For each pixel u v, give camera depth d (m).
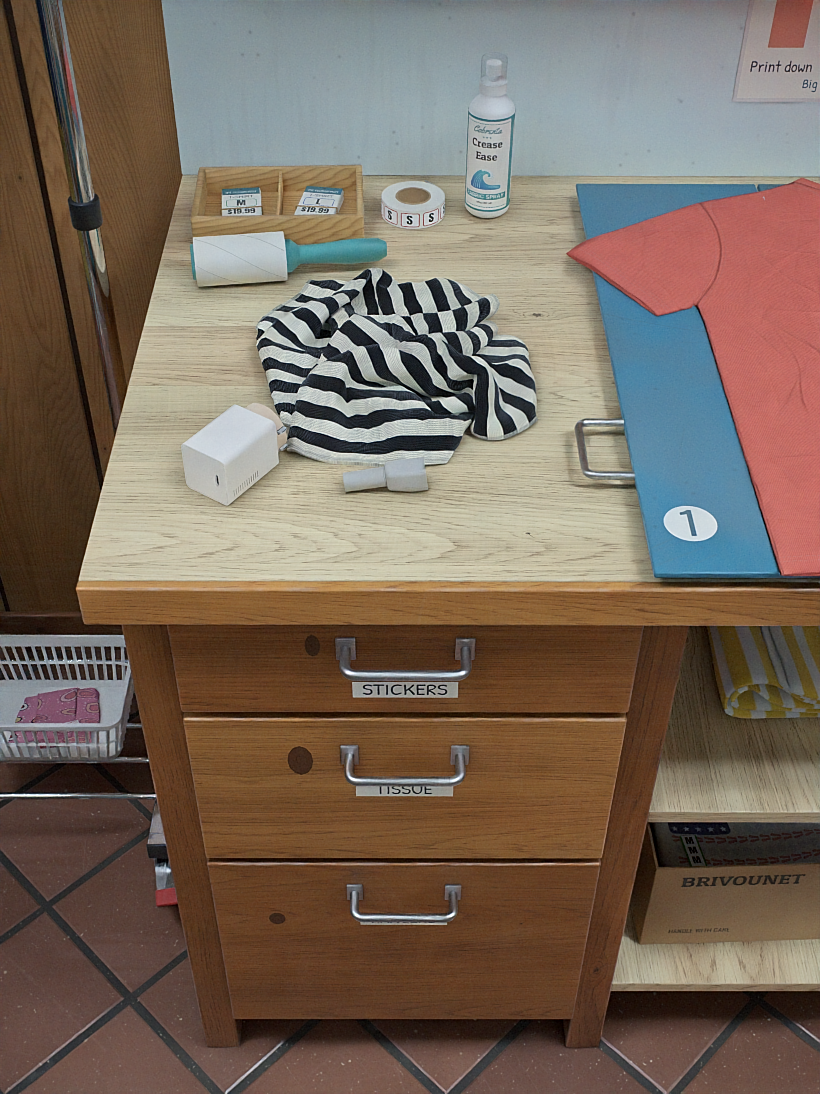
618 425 1.276
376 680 1.193
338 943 1.566
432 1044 1.778
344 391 1.286
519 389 1.318
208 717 1.291
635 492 1.229
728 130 1.642
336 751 1.322
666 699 1.294
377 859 1.460
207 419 1.308
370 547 1.172
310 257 1.482
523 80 1.599
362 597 1.139
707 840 1.723
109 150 1.685
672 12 1.544
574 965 1.600
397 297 1.420
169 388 1.346
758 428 1.260
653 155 1.665
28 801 2.067
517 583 1.139
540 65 1.586
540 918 1.529
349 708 1.278
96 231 1.428
